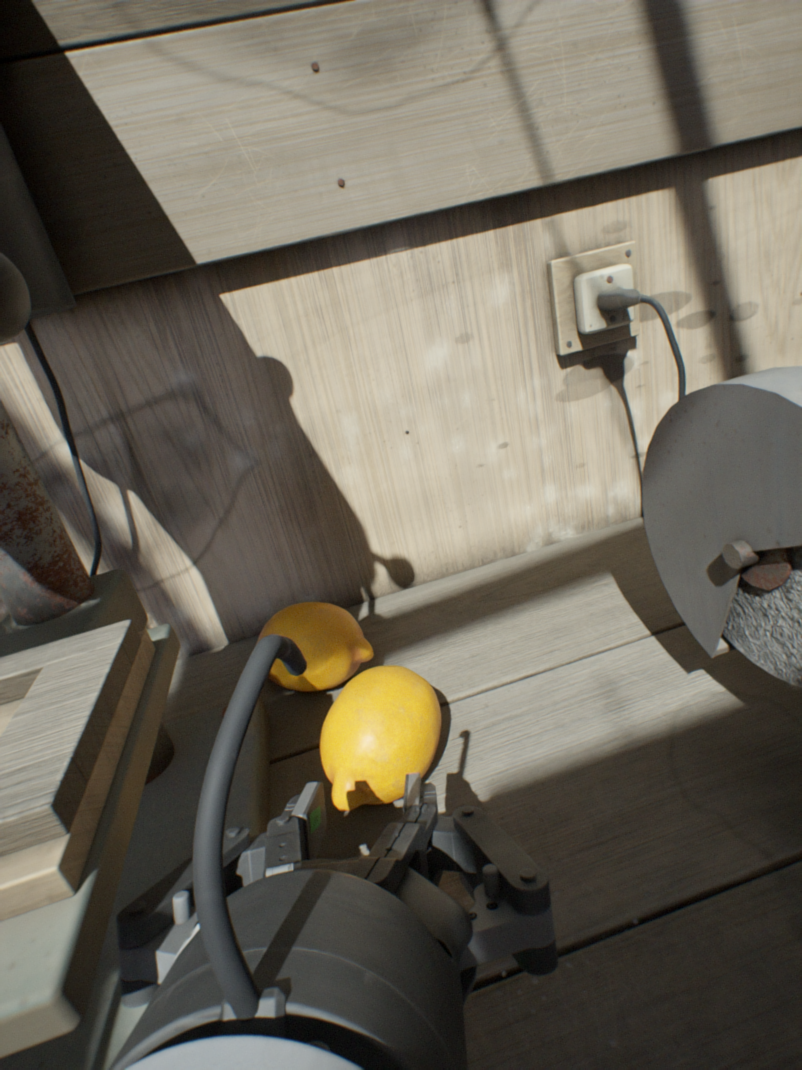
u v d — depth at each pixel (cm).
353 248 48.0
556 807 33.5
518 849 18.7
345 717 34.7
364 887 13.8
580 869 30.0
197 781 37.5
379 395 52.8
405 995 11.2
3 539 30.7
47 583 32.3
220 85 40.5
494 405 55.5
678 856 29.5
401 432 54.5
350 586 59.2
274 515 54.7
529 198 49.5
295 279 47.8
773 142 52.3
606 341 54.1
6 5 36.7
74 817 16.5
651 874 29.0
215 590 56.1
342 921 12.4
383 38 41.5
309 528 55.9
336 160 43.7
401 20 41.5
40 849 15.7
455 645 49.5
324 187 44.1
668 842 30.2
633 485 62.2
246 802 35.0
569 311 52.4
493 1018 25.0
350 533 57.1
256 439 51.8
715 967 24.9
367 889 13.8
